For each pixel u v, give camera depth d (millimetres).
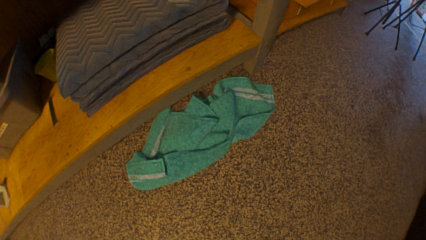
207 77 452
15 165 260
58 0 398
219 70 461
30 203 251
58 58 281
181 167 478
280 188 489
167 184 471
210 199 472
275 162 520
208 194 478
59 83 252
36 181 261
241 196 478
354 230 416
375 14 1044
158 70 397
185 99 591
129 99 365
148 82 384
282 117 579
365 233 404
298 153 532
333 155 530
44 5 352
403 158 519
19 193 228
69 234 364
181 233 427
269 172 508
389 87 677
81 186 450
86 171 473
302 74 655
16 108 231
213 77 472
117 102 362
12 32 275
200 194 477
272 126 565
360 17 940
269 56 681
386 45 844
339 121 582
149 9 331
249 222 448
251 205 468
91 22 333
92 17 343
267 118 559
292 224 443
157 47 355
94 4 364
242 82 597
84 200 432
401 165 506
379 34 889
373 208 443
